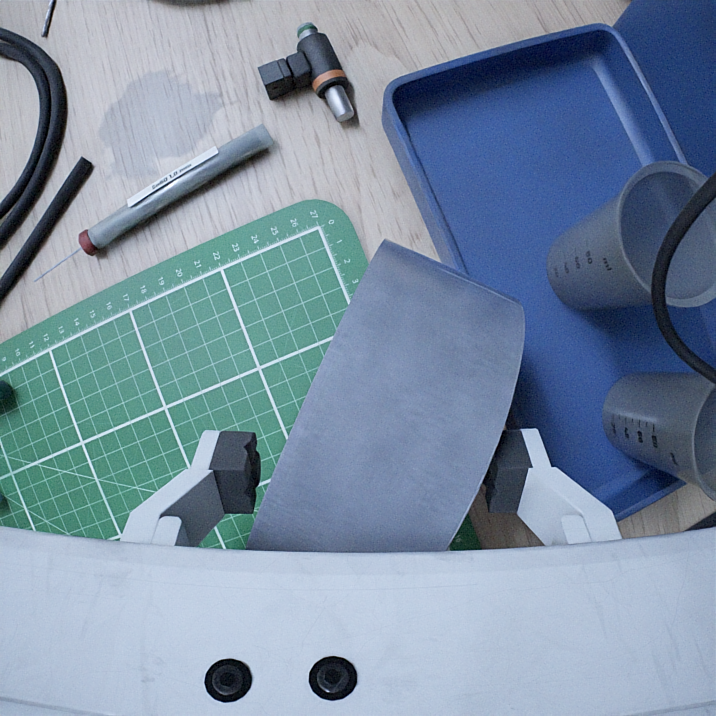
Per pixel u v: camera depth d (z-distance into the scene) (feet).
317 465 0.425
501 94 0.810
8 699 0.243
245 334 0.814
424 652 0.280
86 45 0.827
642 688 0.249
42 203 0.822
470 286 0.524
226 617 0.297
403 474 0.423
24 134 0.824
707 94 0.622
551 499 0.421
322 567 0.330
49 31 0.827
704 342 0.807
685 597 0.293
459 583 0.317
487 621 0.294
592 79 0.812
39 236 0.803
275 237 0.816
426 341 0.451
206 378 0.812
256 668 0.271
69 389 0.810
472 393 0.439
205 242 0.815
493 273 0.806
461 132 0.809
